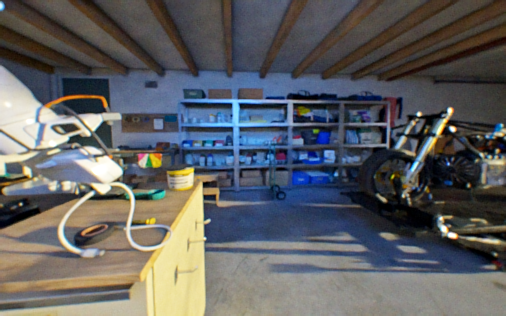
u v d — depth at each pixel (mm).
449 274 1082
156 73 2887
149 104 2904
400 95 3318
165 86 2912
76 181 298
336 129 3235
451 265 1155
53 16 1598
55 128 248
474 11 1577
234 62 2652
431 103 3388
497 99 3521
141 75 2867
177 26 1760
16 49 2201
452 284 1010
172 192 648
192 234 609
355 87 3225
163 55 2400
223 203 2224
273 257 1243
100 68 2804
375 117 3295
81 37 1944
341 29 1699
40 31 1826
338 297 936
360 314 847
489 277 1057
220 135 3041
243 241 1432
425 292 961
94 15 1438
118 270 276
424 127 1377
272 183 2699
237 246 1368
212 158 2899
